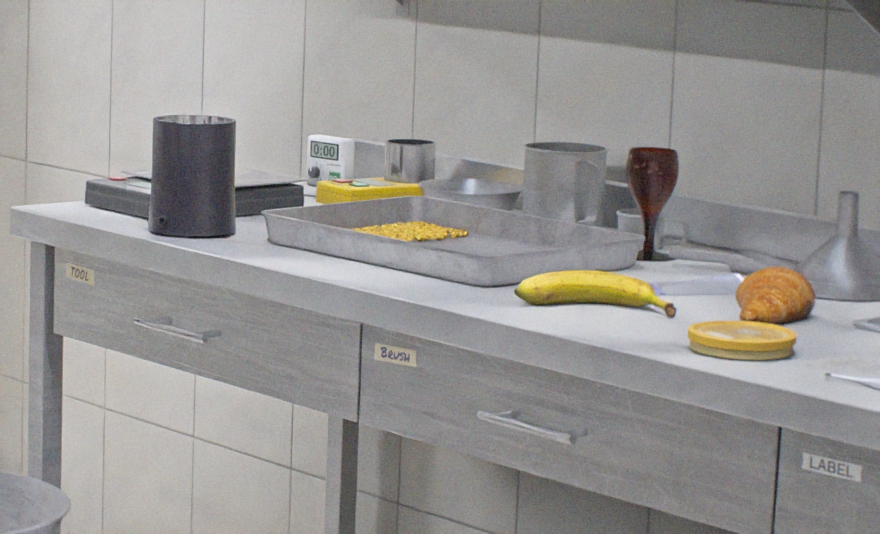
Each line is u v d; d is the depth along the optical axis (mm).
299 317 3122
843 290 2981
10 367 4706
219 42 4158
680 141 3410
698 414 2634
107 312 3431
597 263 3114
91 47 4434
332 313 3025
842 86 3192
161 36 4277
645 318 2845
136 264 3320
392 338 2993
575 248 3073
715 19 3346
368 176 3868
